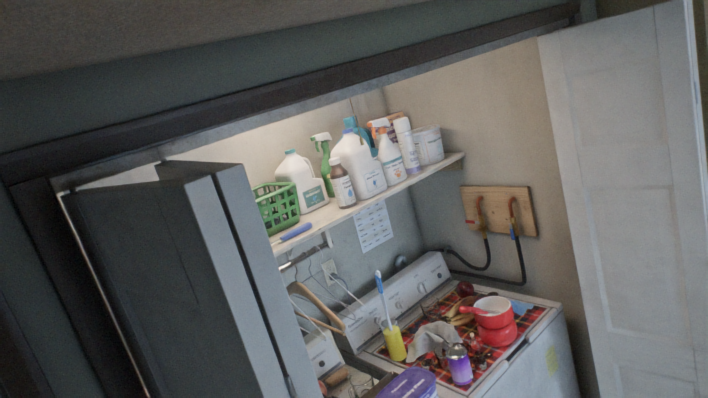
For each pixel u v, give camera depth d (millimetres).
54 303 620
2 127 583
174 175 612
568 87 1433
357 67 919
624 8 1529
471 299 1989
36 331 609
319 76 862
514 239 1937
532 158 1831
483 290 2153
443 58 1118
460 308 1817
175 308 543
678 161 1310
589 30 1339
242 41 781
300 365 483
